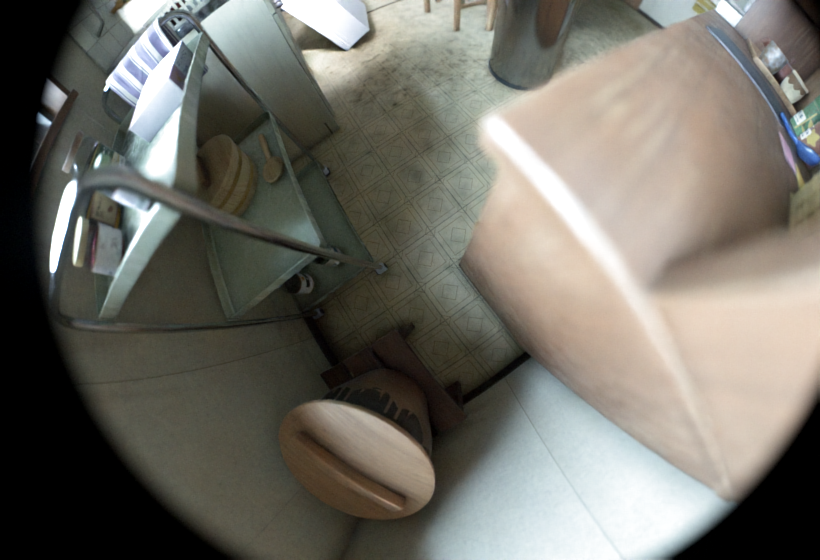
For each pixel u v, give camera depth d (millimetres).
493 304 633
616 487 111
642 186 88
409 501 193
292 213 468
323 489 188
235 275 416
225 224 183
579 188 88
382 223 906
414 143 1024
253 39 476
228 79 507
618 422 195
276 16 473
